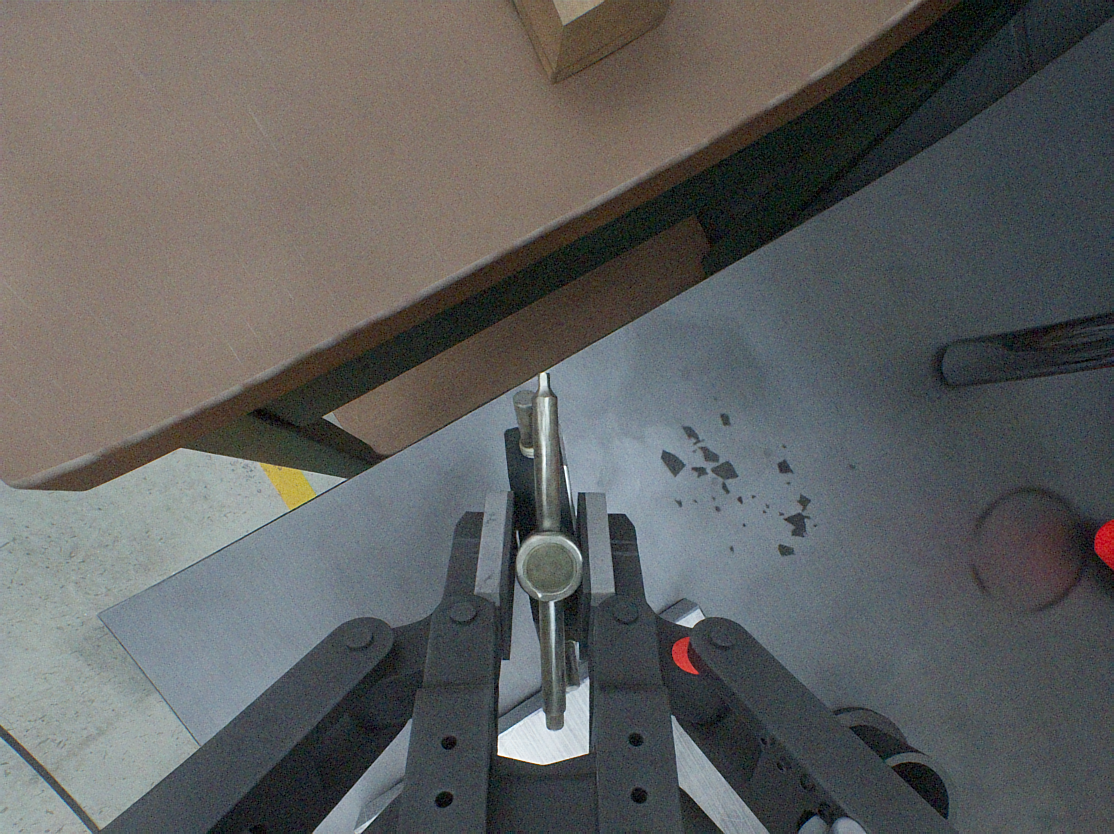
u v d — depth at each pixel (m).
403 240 0.288
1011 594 0.406
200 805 0.097
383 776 0.337
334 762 0.123
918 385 0.386
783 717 0.113
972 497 0.397
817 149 0.706
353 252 0.284
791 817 0.114
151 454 0.297
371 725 0.127
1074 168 0.395
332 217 0.282
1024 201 0.392
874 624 0.389
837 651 0.385
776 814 0.118
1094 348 0.311
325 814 0.120
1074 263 0.400
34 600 1.064
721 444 0.364
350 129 0.282
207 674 0.319
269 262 0.278
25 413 0.266
